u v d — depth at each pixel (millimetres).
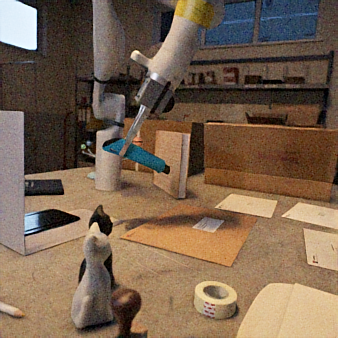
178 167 941
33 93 4415
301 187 1079
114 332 328
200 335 332
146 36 4244
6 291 392
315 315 371
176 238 605
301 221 795
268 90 3529
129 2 4323
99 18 786
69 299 383
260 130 1071
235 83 3472
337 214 885
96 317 337
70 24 4865
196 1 554
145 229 646
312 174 1052
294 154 1051
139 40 4305
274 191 1123
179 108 4106
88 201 855
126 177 1275
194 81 3661
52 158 4878
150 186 1120
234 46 3639
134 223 691
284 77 3139
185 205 871
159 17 4247
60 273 446
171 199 941
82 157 5058
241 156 1145
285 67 3416
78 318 324
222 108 3815
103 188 1004
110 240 582
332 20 3153
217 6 580
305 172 1061
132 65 4403
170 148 1009
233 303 369
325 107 3211
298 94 3379
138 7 4260
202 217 759
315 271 507
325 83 3191
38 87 4478
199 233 643
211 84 3670
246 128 1091
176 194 954
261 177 1139
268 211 866
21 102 4260
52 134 4817
